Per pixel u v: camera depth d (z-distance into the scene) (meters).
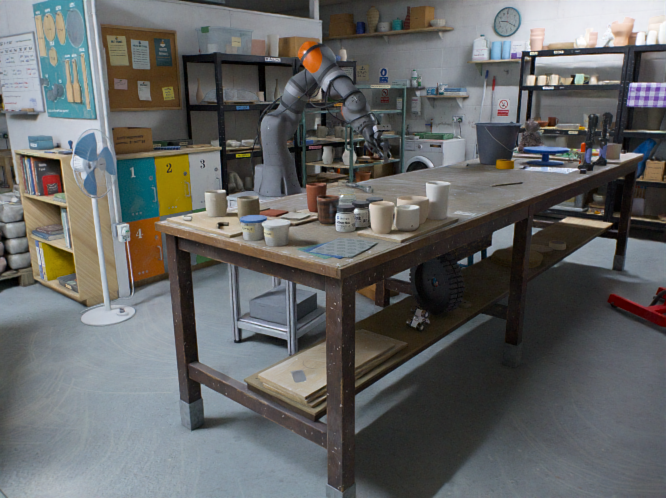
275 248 1.784
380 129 2.496
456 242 2.145
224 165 4.518
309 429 1.875
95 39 3.495
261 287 4.127
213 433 2.354
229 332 3.351
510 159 3.798
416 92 7.022
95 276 3.766
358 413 2.494
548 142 6.179
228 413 2.500
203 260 4.511
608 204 5.482
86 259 3.697
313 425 1.866
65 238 3.732
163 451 2.237
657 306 3.484
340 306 1.647
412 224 1.936
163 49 4.424
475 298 2.880
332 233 1.971
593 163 3.744
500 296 2.935
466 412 2.496
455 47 6.657
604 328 3.373
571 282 4.191
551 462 2.155
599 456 2.189
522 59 5.729
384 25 7.011
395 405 2.556
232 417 2.469
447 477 2.075
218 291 4.049
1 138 6.687
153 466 2.147
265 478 2.076
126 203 3.907
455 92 6.556
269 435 2.337
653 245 5.184
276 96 5.332
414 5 6.887
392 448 2.246
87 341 3.241
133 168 3.903
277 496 1.983
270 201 2.565
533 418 2.447
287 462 2.165
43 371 2.892
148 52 4.331
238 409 2.532
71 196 3.550
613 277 4.298
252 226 1.859
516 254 2.757
